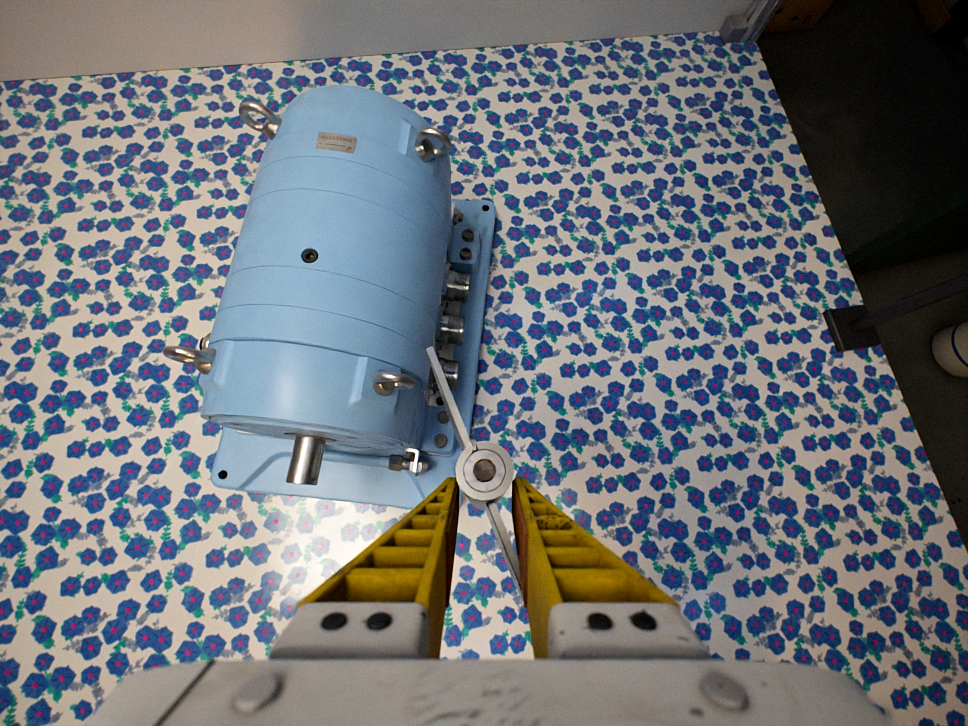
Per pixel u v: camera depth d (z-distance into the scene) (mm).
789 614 532
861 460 588
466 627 503
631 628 82
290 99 666
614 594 102
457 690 63
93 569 490
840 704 63
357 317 342
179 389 546
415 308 383
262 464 512
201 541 505
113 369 546
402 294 371
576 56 729
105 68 645
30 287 564
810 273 656
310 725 57
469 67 706
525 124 686
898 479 585
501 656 498
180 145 632
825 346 627
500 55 717
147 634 478
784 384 608
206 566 499
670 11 717
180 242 595
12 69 624
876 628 536
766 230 670
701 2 712
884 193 1630
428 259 402
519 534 147
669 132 703
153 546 500
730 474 570
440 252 426
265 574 501
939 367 1464
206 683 64
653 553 538
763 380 607
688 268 643
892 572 554
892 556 559
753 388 603
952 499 1352
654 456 569
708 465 571
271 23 627
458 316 529
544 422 569
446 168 451
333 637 79
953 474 1373
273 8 609
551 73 716
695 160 693
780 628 527
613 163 680
